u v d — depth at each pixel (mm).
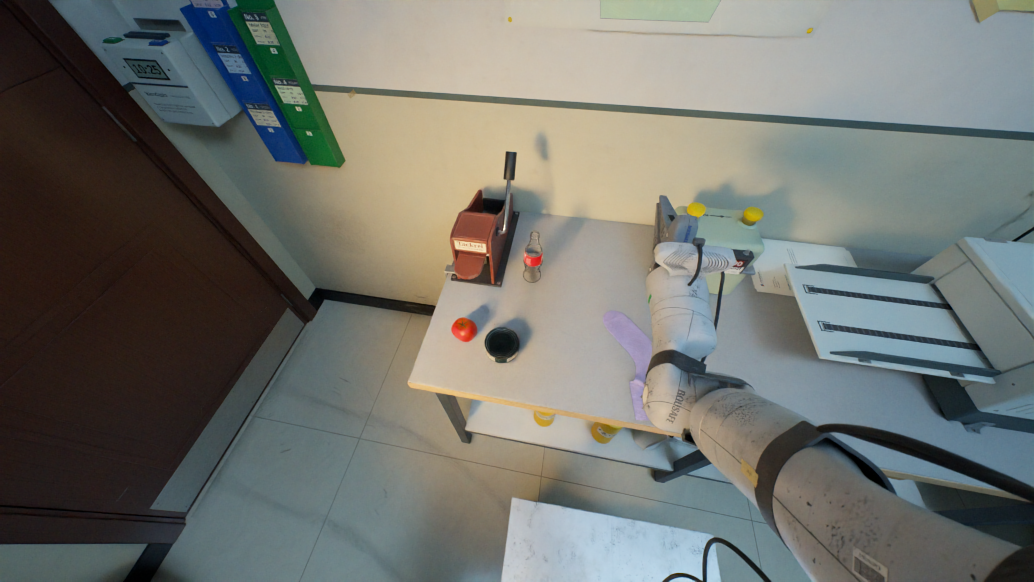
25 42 788
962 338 704
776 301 921
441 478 1391
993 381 649
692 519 1291
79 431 977
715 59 732
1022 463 679
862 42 666
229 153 1208
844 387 778
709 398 293
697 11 672
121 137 979
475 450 1451
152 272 1096
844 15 641
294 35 853
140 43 847
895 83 707
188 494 1319
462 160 1051
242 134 1131
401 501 1345
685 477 1375
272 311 1600
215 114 971
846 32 659
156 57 849
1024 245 712
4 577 872
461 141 1000
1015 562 92
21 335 841
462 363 832
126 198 1009
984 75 671
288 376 1669
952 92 701
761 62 721
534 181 1062
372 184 1198
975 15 610
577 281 976
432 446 1464
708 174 938
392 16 781
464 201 1181
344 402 1586
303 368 1693
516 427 1294
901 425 726
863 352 669
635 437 1240
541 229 1107
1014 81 670
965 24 621
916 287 783
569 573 620
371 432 1504
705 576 348
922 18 625
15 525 867
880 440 153
